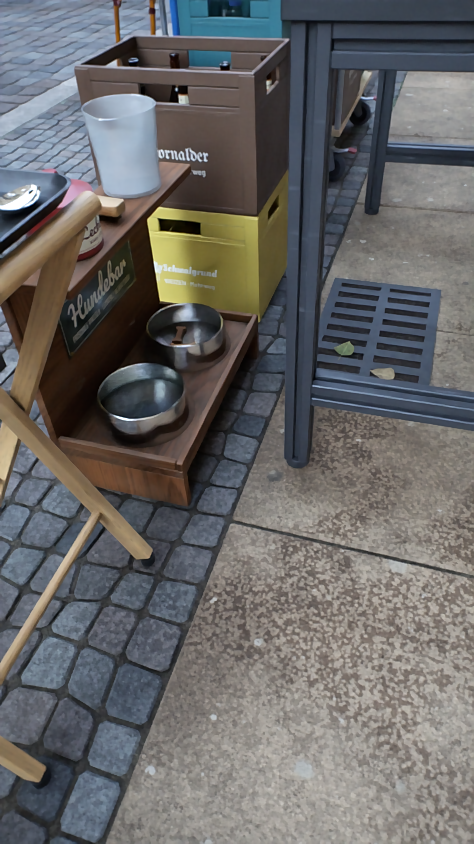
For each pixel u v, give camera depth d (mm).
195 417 1175
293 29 689
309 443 1163
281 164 1496
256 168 1292
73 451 1125
